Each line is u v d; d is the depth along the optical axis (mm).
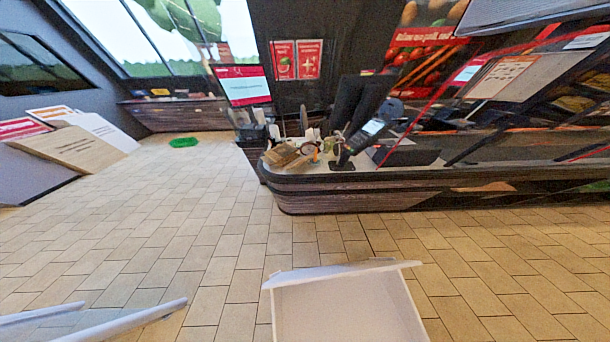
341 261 973
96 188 1678
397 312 749
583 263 924
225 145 2555
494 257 967
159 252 1056
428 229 1145
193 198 1500
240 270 946
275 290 691
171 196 1534
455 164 695
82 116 1930
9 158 1391
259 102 947
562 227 1127
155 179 1789
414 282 868
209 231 1184
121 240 1141
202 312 786
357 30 2235
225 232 1173
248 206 1391
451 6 2040
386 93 442
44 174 1577
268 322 748
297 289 839
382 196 942
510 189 976
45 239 1167
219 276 922
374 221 1218
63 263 1013
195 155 2278
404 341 670
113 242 1129
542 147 840
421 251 1011
